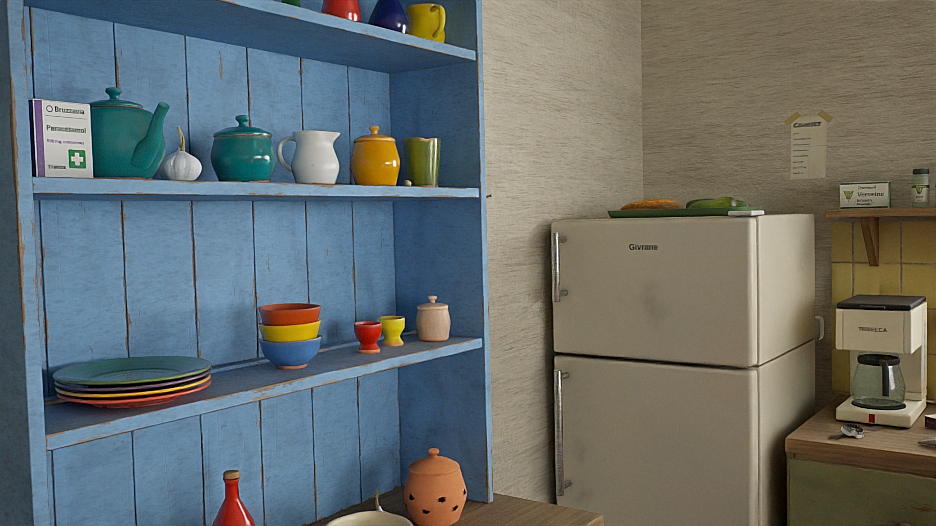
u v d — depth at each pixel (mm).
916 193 2381
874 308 2199
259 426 1557
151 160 1145
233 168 1316
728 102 2769
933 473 1964
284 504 1607
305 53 1591
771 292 2193
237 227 1512
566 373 2351
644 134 2941
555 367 2385
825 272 2627
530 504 1746
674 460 2198
